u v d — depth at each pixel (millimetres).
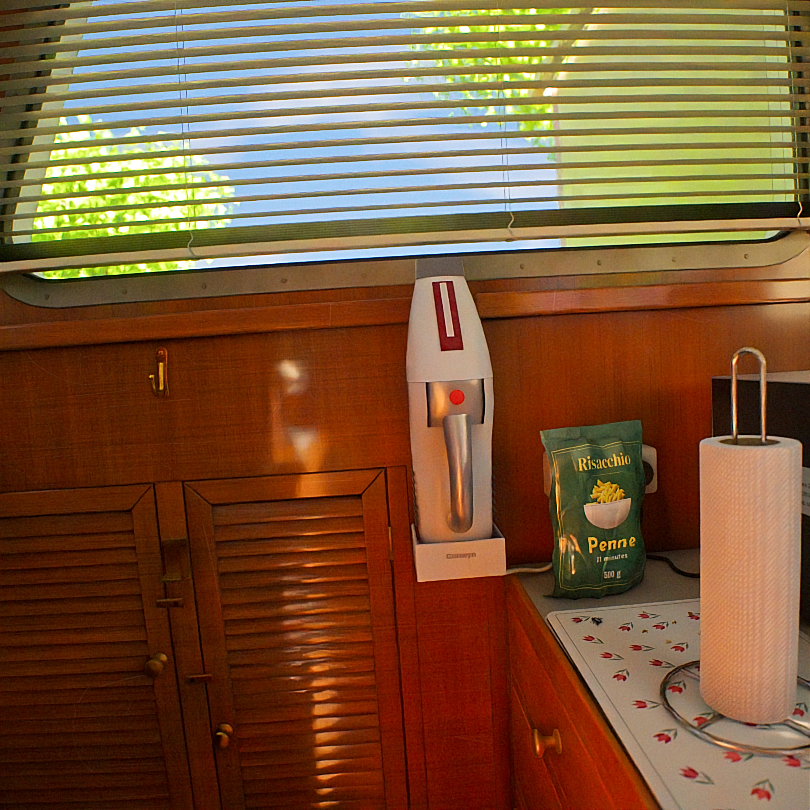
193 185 759
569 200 790
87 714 853
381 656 861
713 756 406
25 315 798
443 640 863
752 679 427
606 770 444
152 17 726
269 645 855
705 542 452
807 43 809
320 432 830
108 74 739
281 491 834
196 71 753
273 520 840
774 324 846
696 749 416
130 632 848
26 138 783
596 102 780
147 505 828
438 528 730
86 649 847
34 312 798
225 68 753
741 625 428
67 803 869
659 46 757
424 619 859
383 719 869
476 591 859
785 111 777
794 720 437
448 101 757
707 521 448
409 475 840
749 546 420
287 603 857
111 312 803
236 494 832
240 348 815
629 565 719
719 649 443
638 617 639
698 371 846
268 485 833
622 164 784
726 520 430
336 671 863
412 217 775
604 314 833
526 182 775
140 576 836
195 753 862
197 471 827
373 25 753
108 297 797
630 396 845
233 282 803
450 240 764
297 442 830
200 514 832
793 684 432
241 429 825
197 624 846
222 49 745
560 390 840
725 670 439
